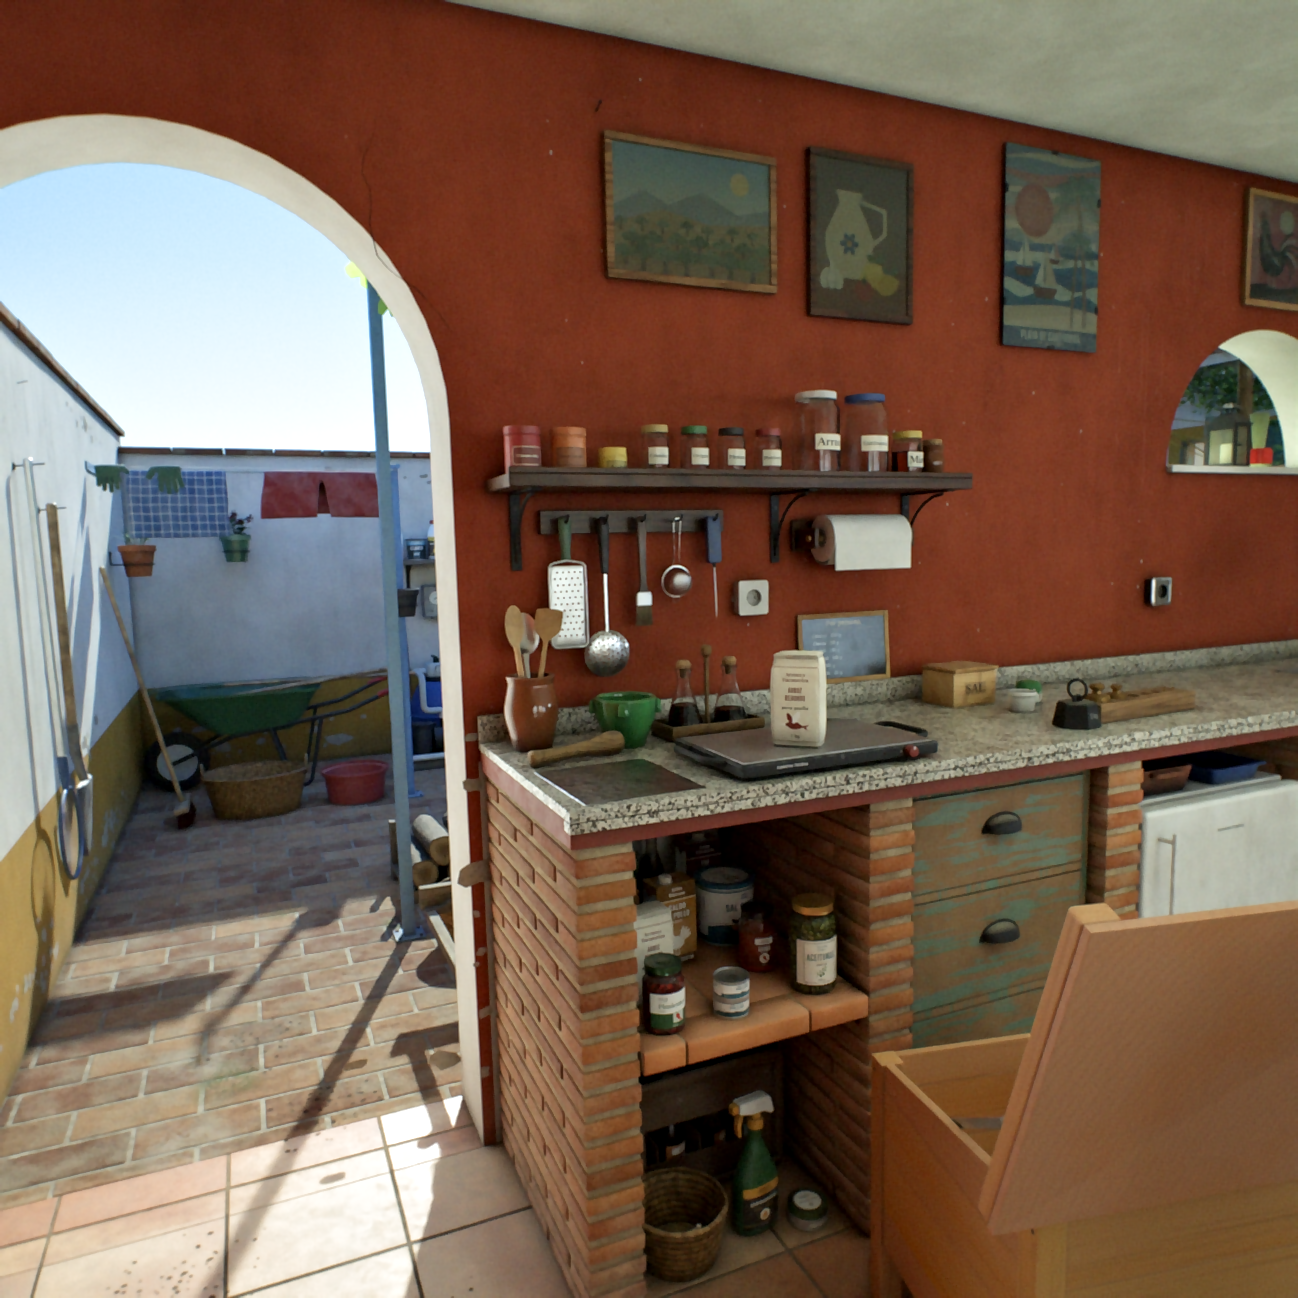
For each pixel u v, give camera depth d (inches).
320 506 194.87
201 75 65.88
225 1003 109.73
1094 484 104.02
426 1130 84.65
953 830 71.74
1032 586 101.76
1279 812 85.32
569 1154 63.13
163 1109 88.70
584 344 79.00
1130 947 36.28
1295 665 112.42
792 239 85.97
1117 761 75.81
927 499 90.43
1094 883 77.83
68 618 141.60
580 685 81.78
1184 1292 47.00
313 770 213.45
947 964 72.81
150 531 181.29
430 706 235.22
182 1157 81.48
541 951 66.09
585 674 81.87
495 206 74.95
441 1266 68.36
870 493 91.63
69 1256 69.97
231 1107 88.79
